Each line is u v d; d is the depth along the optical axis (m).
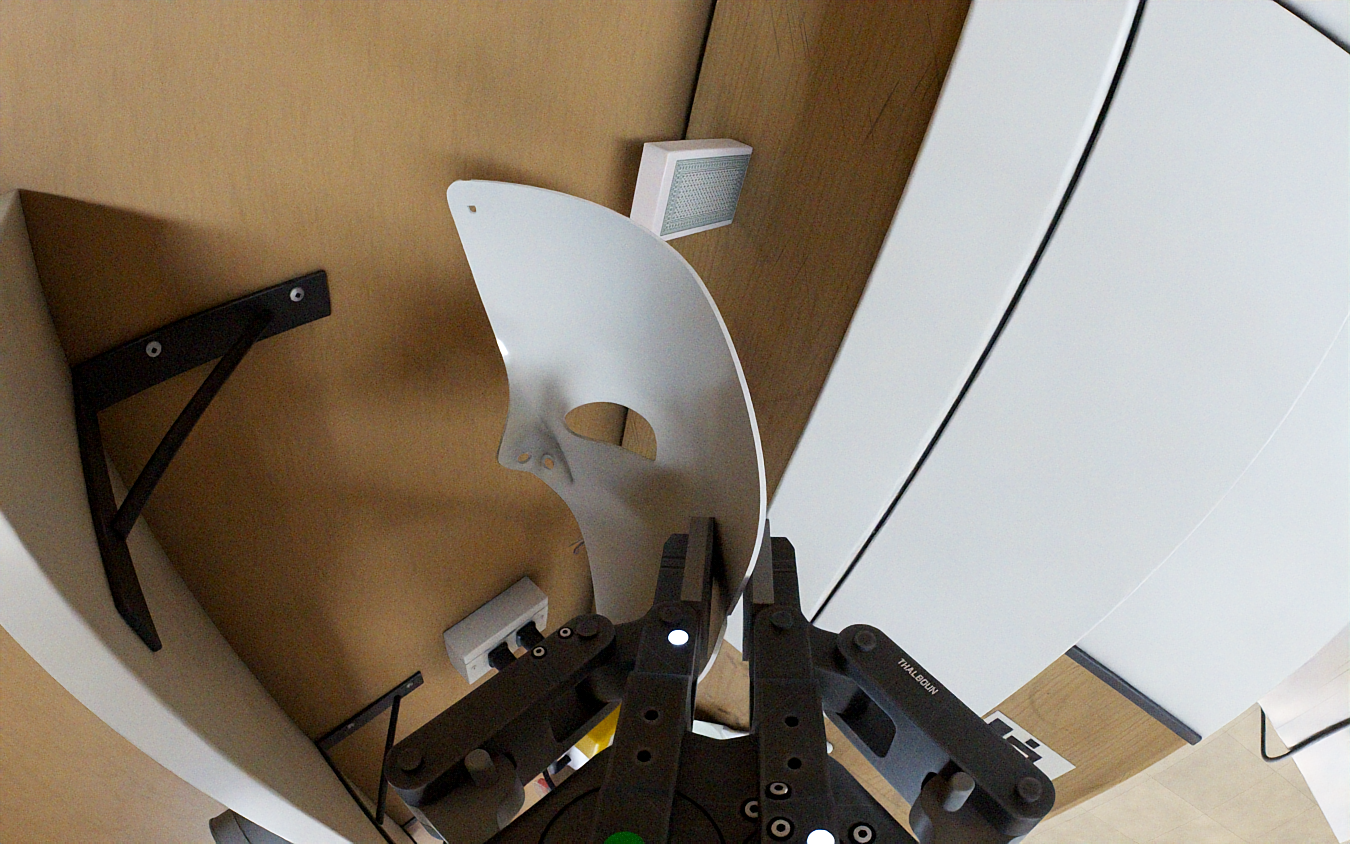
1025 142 0.161
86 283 0.156
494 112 0.281
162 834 0.308
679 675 0.109
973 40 0.155
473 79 0.258
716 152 0.339
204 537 0.267
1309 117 0.089
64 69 0.101
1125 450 0.180
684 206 0.348
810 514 0.292
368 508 0.371
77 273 0.150
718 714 0.708
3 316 0.082
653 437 0.558
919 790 0.100
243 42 0.159
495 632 0.554
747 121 0.361
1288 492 0.194
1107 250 0.159
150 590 0.164
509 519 0.527
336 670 0.429
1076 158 0.153
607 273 0.182
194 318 0.207
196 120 0.163
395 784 0.087
